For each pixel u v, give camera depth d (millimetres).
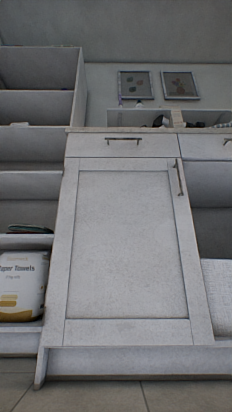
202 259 668
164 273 592
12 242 936
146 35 1764
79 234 641
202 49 1870
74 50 1455
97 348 561
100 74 1898
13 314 771
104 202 692
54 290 563
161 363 548
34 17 1643
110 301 558
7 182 1059
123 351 559
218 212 1264
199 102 1739
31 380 532
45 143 1226
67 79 1664
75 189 706
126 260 607
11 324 731
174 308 552
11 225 946
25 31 1735
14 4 1566
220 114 1421
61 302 550
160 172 749
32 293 805
